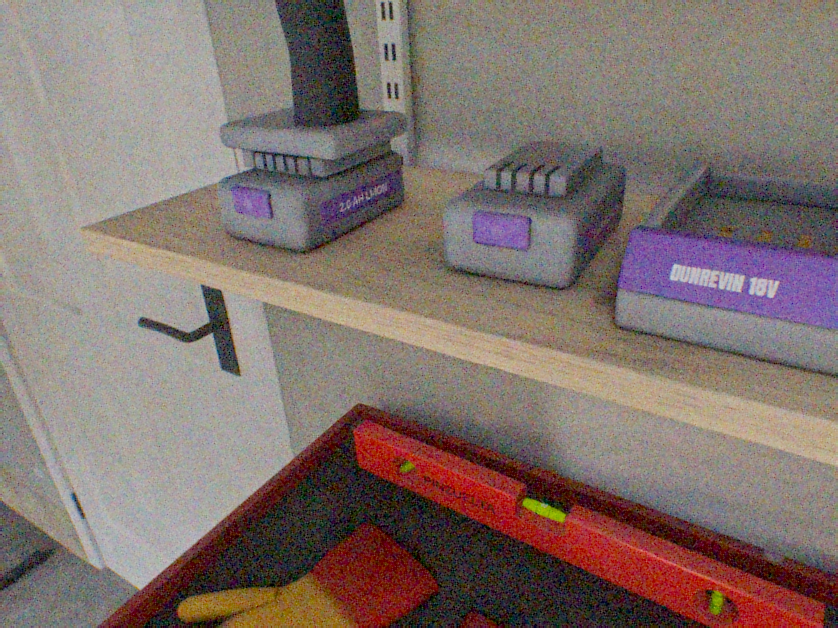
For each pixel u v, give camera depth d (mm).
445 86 534
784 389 237
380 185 429
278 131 380
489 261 331
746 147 429
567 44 465
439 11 508
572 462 638
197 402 1059
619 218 389
